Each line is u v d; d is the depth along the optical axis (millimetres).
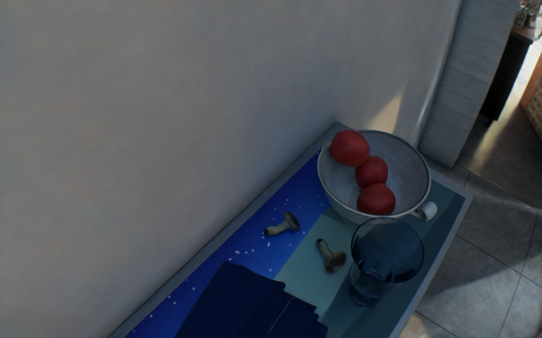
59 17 198
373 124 960
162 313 455
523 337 1193
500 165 1908
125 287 417
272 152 562
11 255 248
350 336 423
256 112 468
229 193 517
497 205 1709
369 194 495
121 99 285
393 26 721
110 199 330
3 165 212
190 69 334
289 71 481
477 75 1431
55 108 234
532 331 1202
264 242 531
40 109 222
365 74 723
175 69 318
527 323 1234
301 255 512
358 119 830
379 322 433
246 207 584
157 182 378
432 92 1558
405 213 445
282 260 508
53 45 206
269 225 552
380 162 529
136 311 458
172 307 462
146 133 330
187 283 488
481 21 1242
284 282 484
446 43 1326
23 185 236
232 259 513
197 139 398
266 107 481
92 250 339
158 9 266
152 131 335
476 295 1379
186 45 313
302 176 618
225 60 368
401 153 549
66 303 335
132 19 251
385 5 630
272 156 568
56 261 301
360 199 502
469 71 1450
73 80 236
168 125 349
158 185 381
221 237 541
